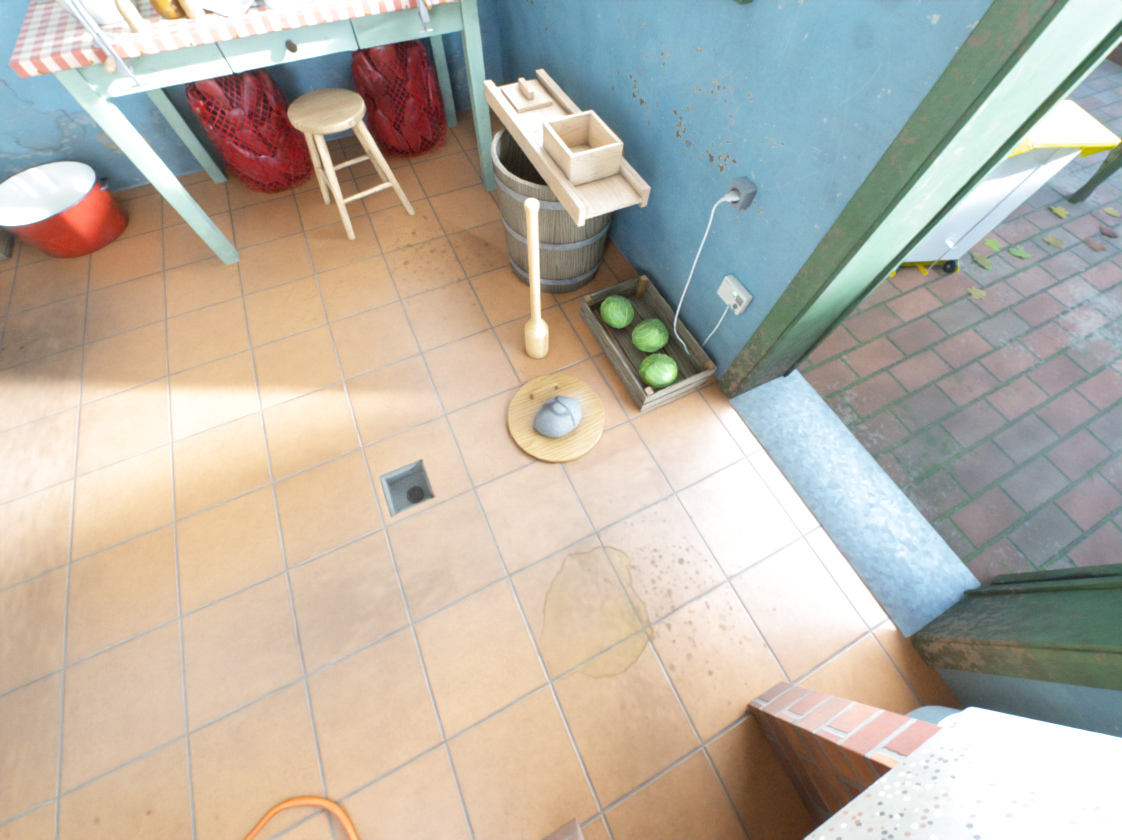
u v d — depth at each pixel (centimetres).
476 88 163.5
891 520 130.9
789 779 100.9
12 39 148.3
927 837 44.2
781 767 102.0
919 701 109.0
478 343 160.5
